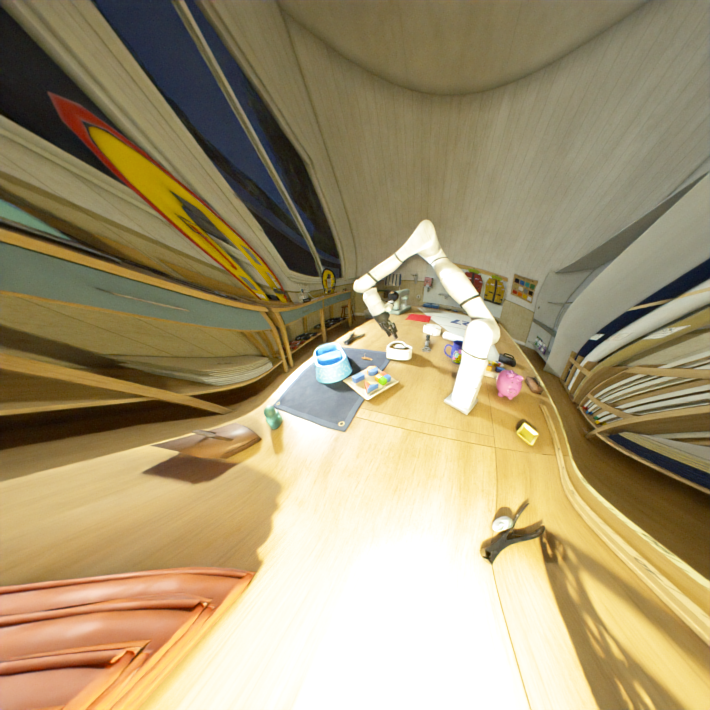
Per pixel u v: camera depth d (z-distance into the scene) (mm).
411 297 3413
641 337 1533
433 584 218
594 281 1546
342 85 1936
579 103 1763
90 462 350
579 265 2052
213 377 1068
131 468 337
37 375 844
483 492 400
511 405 697
